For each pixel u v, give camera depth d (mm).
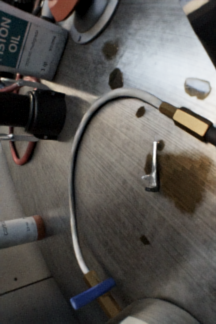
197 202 138
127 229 196
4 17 209
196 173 139
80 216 264
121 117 199
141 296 180
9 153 600
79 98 260
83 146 254
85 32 236
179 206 151
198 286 133
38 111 254
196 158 139
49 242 357
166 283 158
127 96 192
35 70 292
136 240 187
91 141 240
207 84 128
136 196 186
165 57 154
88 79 243
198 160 138
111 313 165
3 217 440
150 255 173
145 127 176
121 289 204
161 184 164
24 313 273
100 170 228
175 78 149
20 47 250
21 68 275
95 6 202
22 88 489
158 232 166
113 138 209
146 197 177
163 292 159
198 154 137
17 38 238
